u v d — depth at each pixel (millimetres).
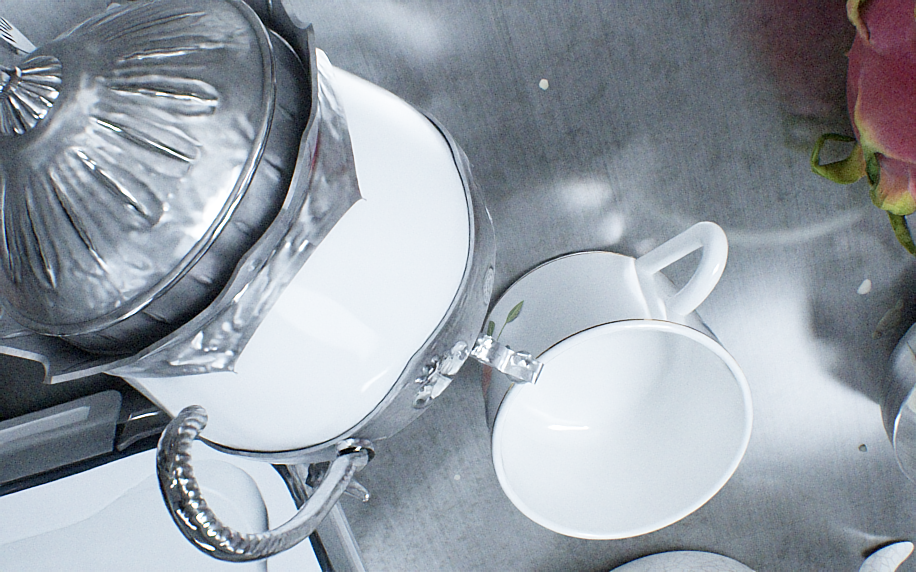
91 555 294
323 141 201
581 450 356
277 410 220
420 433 362
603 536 321
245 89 190
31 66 188
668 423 350
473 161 315
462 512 382
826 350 367
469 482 375
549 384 351
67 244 186
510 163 317
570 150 317
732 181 329
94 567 296
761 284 350
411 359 224
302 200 196
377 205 212
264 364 209
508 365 264
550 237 331
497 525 387
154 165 183
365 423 228
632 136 318
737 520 401
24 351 209
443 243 225
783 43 309
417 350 225
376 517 378
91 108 185
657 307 296
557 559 399
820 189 335
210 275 190
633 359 350
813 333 362
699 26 303
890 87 262
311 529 197
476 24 295
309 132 184
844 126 325
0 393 333
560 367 348
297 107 199
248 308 197
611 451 355
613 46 303
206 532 171
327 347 212
